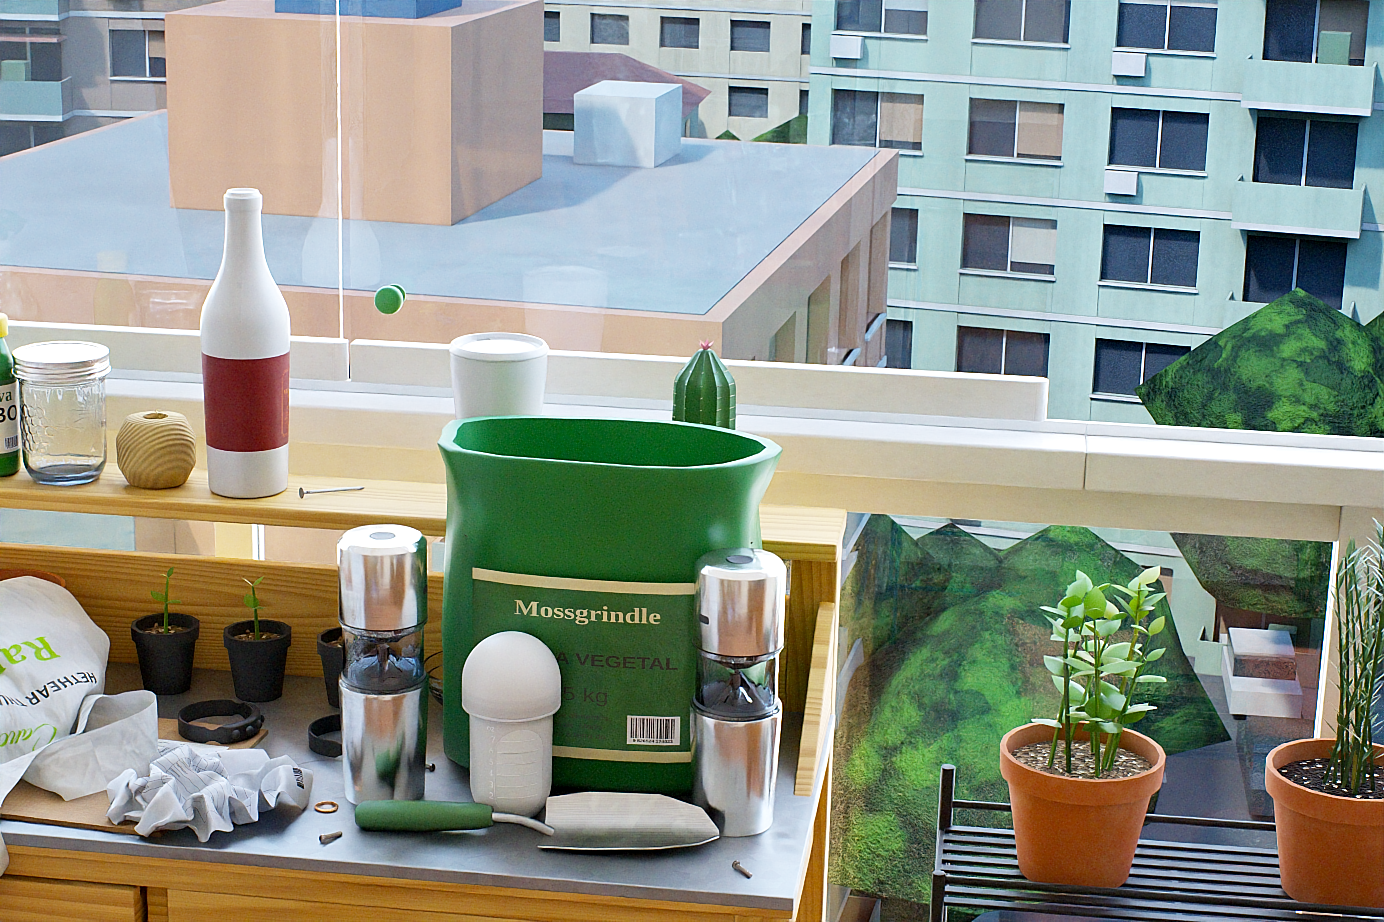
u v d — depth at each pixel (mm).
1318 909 2196
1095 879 2263
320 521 2302
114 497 2325
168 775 2056
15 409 2373
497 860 2024
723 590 2019
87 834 2050
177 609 2419
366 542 2067
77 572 2423
